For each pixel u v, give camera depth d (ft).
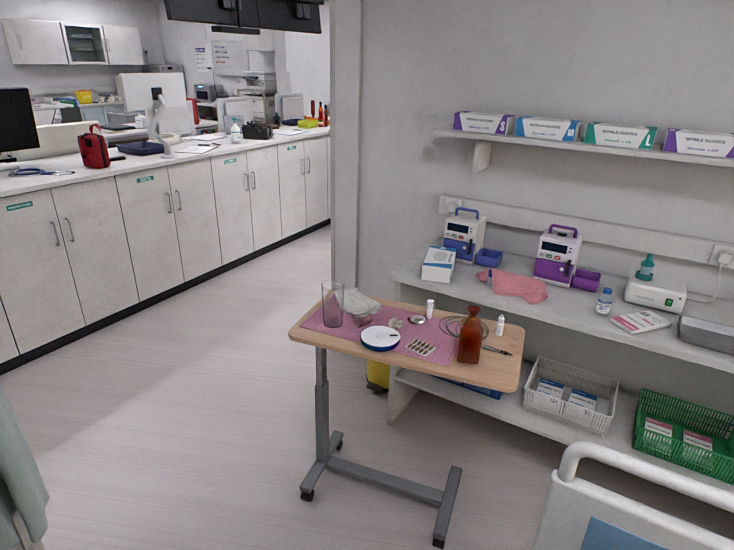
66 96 26.050
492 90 6.872
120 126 18.030
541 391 7.150
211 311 11.418
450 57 7.012
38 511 4.138
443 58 7.069
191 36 29.139
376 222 8.714
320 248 15.364
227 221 12.920
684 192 6.106
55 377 8.961
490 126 6.490
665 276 6.163
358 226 8.935
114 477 6.907
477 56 6.815
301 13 14.849
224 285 12.715
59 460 7.162
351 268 9.267
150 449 7.412
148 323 10.832
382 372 8.685
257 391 8.761
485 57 6.764
